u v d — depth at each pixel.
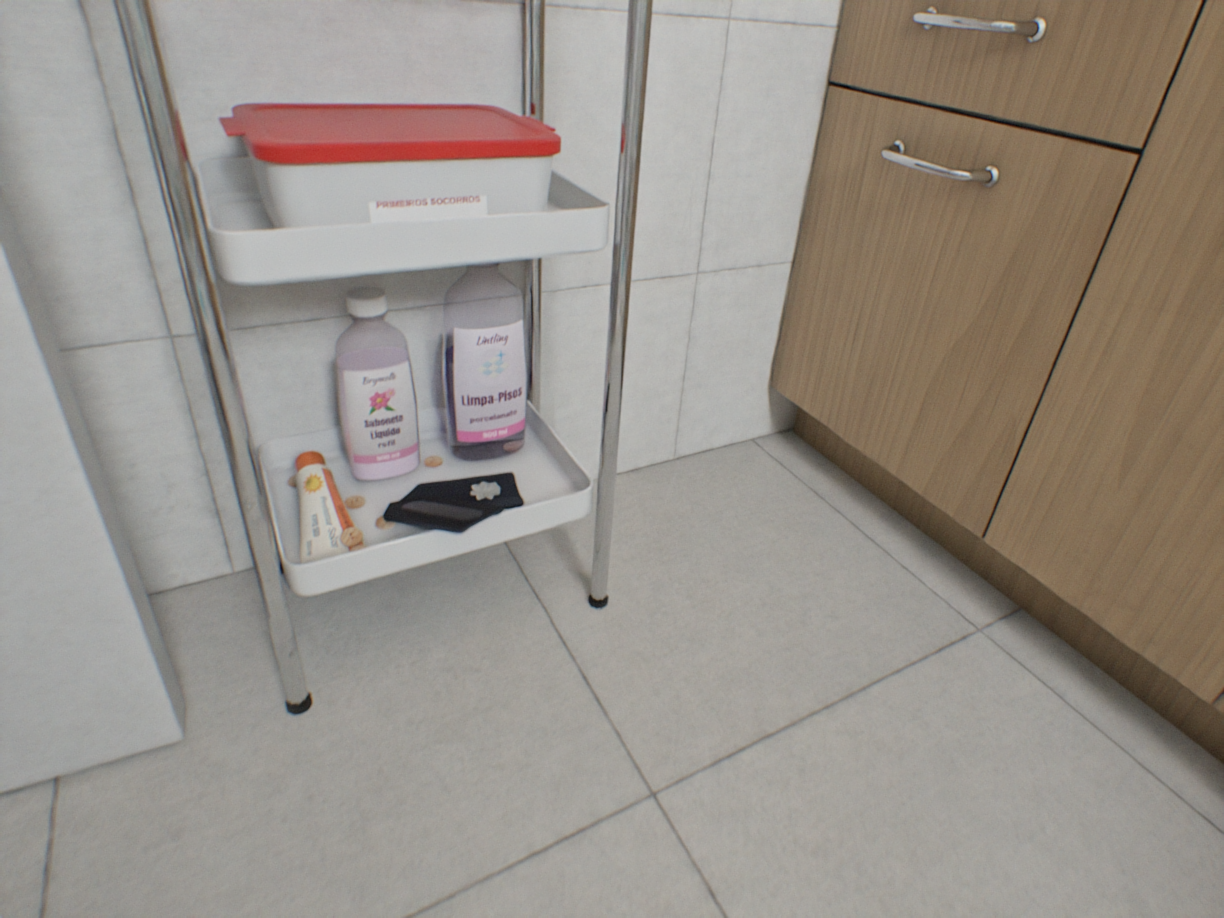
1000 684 0.798
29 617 0.539
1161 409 0.656
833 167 0.943
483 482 0.790
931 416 0.882
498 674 0.754
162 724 0.636
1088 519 0.734
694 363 1.050
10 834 0.582
